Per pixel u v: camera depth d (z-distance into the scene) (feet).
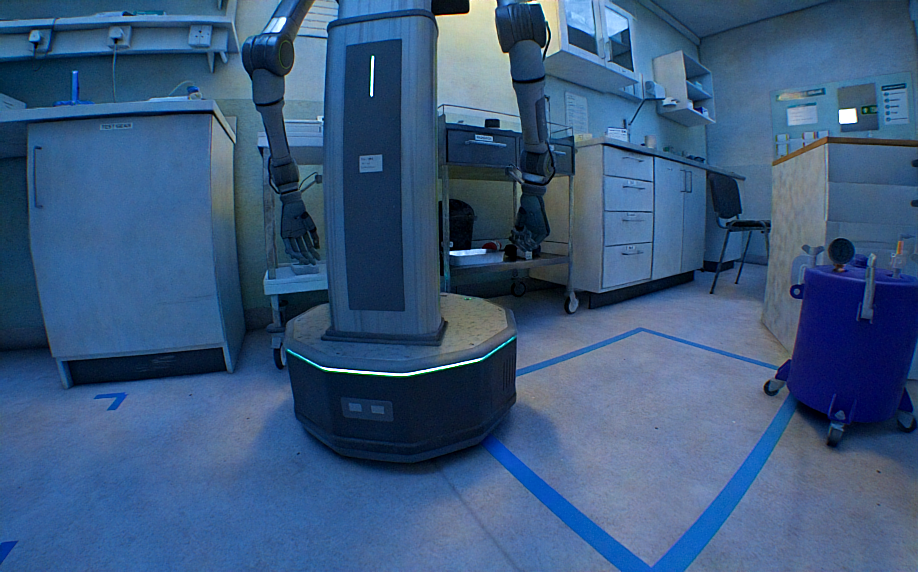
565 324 5.034
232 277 3.997
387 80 1.998
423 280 2.157
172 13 3.531
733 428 2.123
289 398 2.868
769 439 1.888
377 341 2.178
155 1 3.360
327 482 1.860
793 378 2.147
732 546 1.164
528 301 6.449
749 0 7.470
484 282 6.694
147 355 2.827
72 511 1.108
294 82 4.636
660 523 1.432
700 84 9.266
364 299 2.179
